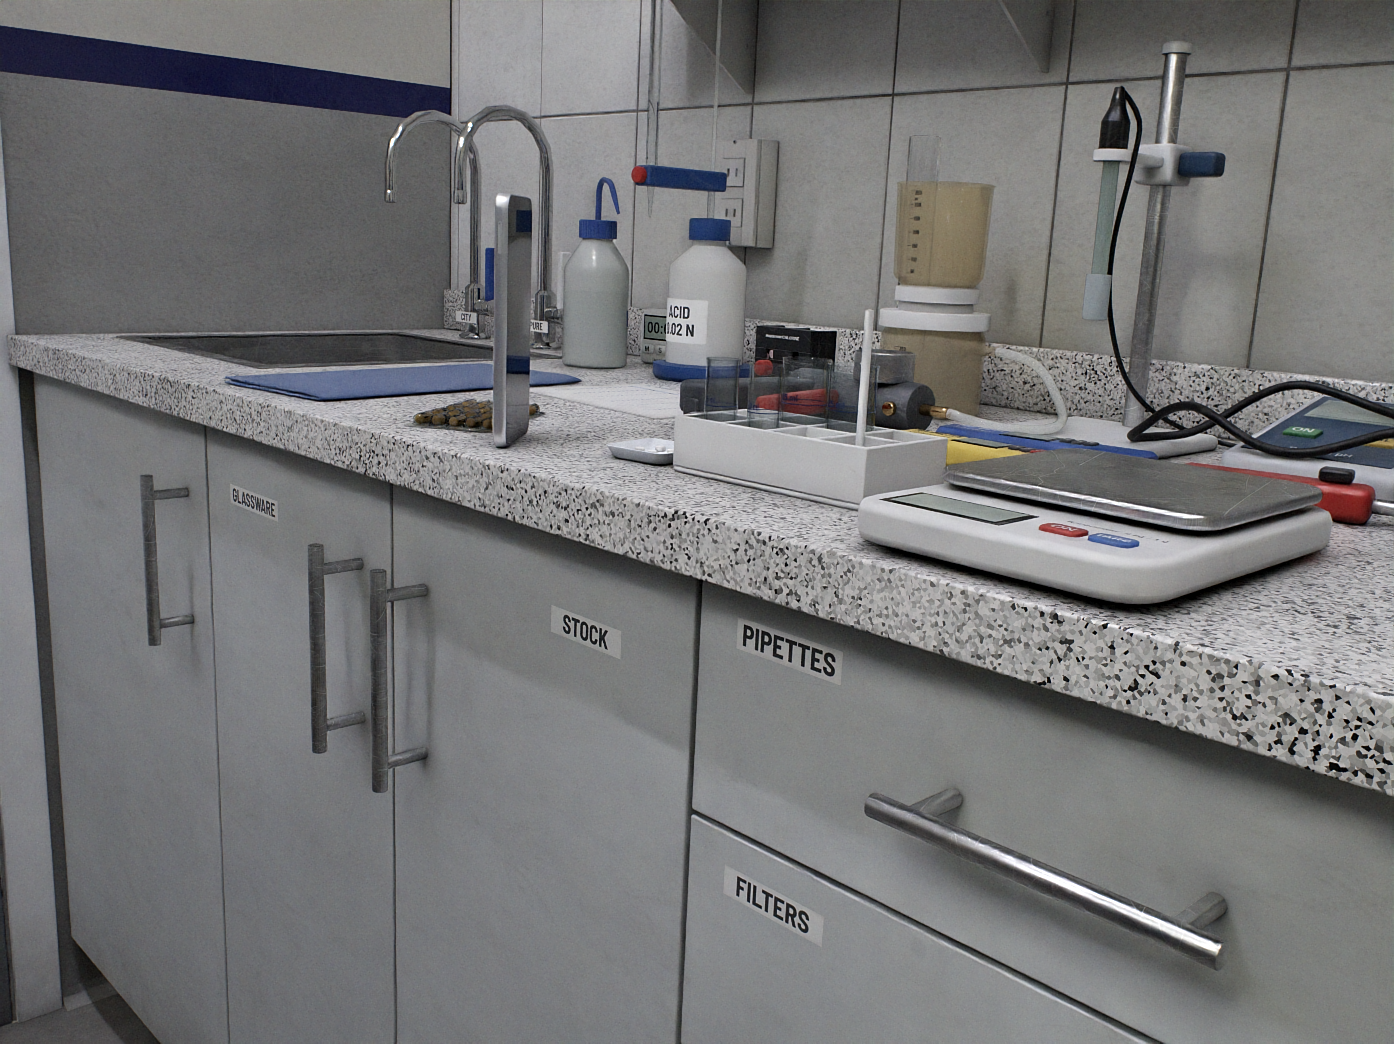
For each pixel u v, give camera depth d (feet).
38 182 4.962
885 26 4.261
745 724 2.310
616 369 4.690
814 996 2.263
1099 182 3.774
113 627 4.701
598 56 5.319
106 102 5.078
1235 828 1.661
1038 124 3.894
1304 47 3.319
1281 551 1.959
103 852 5.098
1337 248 3.318
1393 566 2.071
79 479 4.782
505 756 2.896
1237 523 1.877
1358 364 3.314
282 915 3.899
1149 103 3.636
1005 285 4.044
